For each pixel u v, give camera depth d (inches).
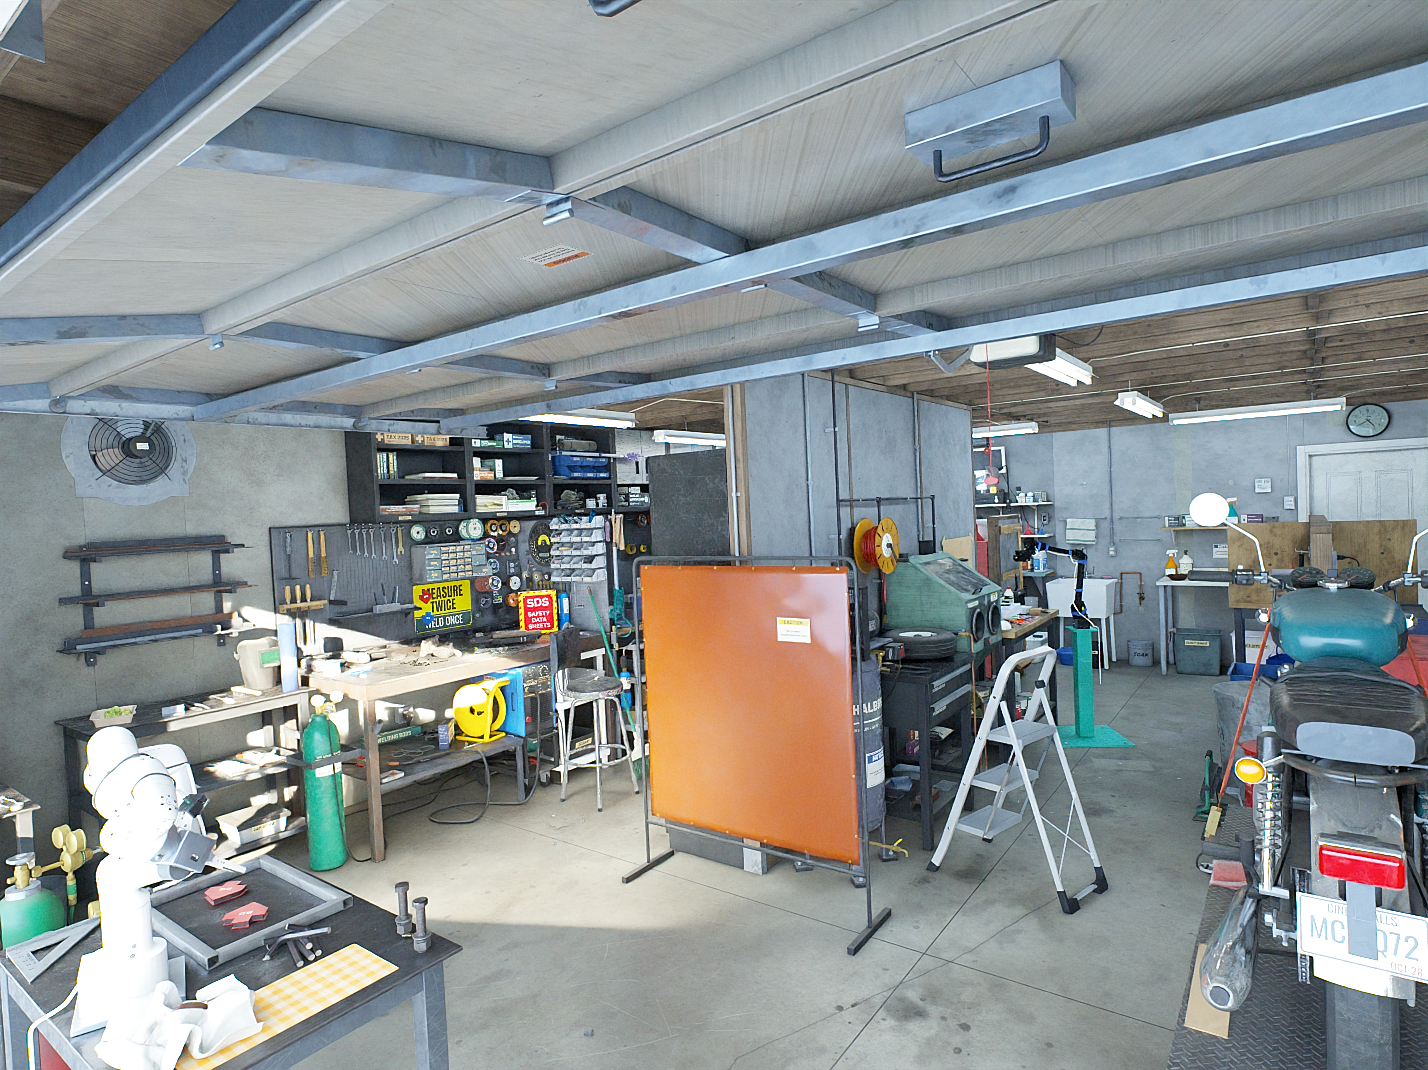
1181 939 123.48
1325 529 162.59
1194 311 133.66
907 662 170.73
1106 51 37.19
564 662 199.32
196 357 92.93
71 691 155.34
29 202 38.10
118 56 60.62
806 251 55.13
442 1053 67.42
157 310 68.87
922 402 220.92
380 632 206.49
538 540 236.50
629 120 41.05
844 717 129.82
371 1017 62.59
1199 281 80.17
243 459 181.37
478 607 232.00
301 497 191.69
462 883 153.87
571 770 219.26
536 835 175.48
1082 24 34.95
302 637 188.88
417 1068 67.40
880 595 196.71
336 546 197.57
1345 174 53.45
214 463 176.53
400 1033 109.41
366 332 84.67
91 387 98.89
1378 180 54.86
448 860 164.62
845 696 129.49
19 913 89.62
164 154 30.93
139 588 164.72
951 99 40.79
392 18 27.18
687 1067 100.12
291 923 71.39
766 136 44.14
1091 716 225.85
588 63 33.33
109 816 59.26
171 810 58.45
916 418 215.13
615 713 225.43
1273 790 71.43
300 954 67.75
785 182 50.52
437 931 136.24
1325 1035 68.37
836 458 173.72
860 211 56.21
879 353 97.10
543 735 202.86
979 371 187.17
